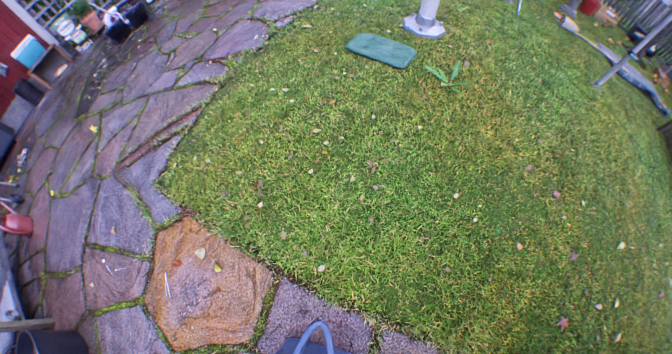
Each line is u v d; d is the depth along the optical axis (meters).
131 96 1.150
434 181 0.821
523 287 0.658
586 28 1.492
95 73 1.406
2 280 0.467
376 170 0.848
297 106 0.976
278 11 1.365
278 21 1.303
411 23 1.177
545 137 0.887
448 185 0.829
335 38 1.182
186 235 0.788
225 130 0.951
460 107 0.966
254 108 0.988
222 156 0.914
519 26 1.281
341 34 1.186
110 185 0.895
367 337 0.648
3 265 0.508
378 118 0.936
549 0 1.689
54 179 0.953
